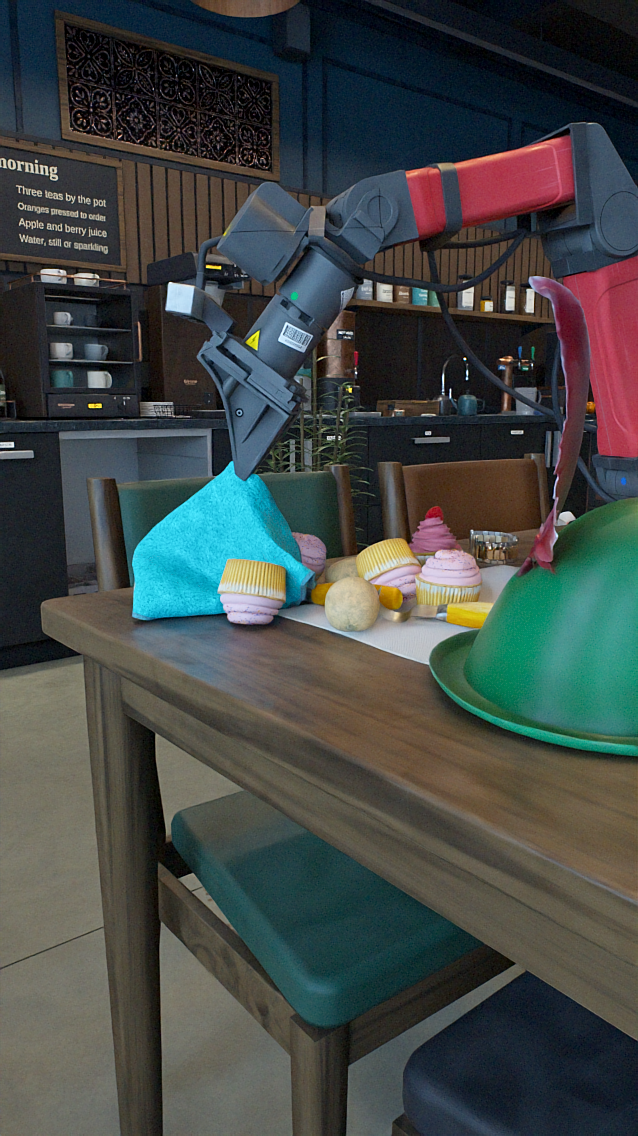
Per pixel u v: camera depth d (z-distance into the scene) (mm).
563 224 835
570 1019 668
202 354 751
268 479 1150
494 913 463
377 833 536
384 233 719
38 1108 1142
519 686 515
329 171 4368
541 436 4704
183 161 3840
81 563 3704
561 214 845
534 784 432
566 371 383
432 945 779
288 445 3628
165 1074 1200
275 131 4116
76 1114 1133
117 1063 938
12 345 3297
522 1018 669
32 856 1786
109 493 992
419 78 4651
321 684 589
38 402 3150
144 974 903
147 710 787
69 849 1814
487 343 5300
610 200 789
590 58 5248
